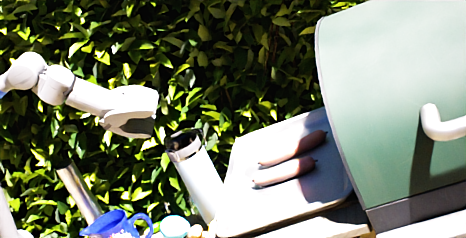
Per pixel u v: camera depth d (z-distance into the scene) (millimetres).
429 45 1152
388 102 1145
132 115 1914
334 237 1206
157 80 2283
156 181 2536
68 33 2193
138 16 2211
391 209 1167
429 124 1081
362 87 1169
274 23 2153
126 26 2234
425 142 1126
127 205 2425
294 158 1448
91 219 2123
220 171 2484
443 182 1137
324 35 1278
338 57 1216
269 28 2212
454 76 1117
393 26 1208
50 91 1900
